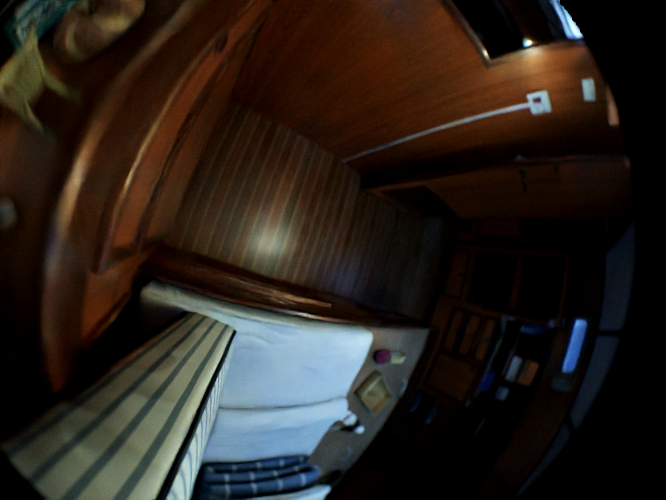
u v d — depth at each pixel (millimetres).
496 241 1383
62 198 83
